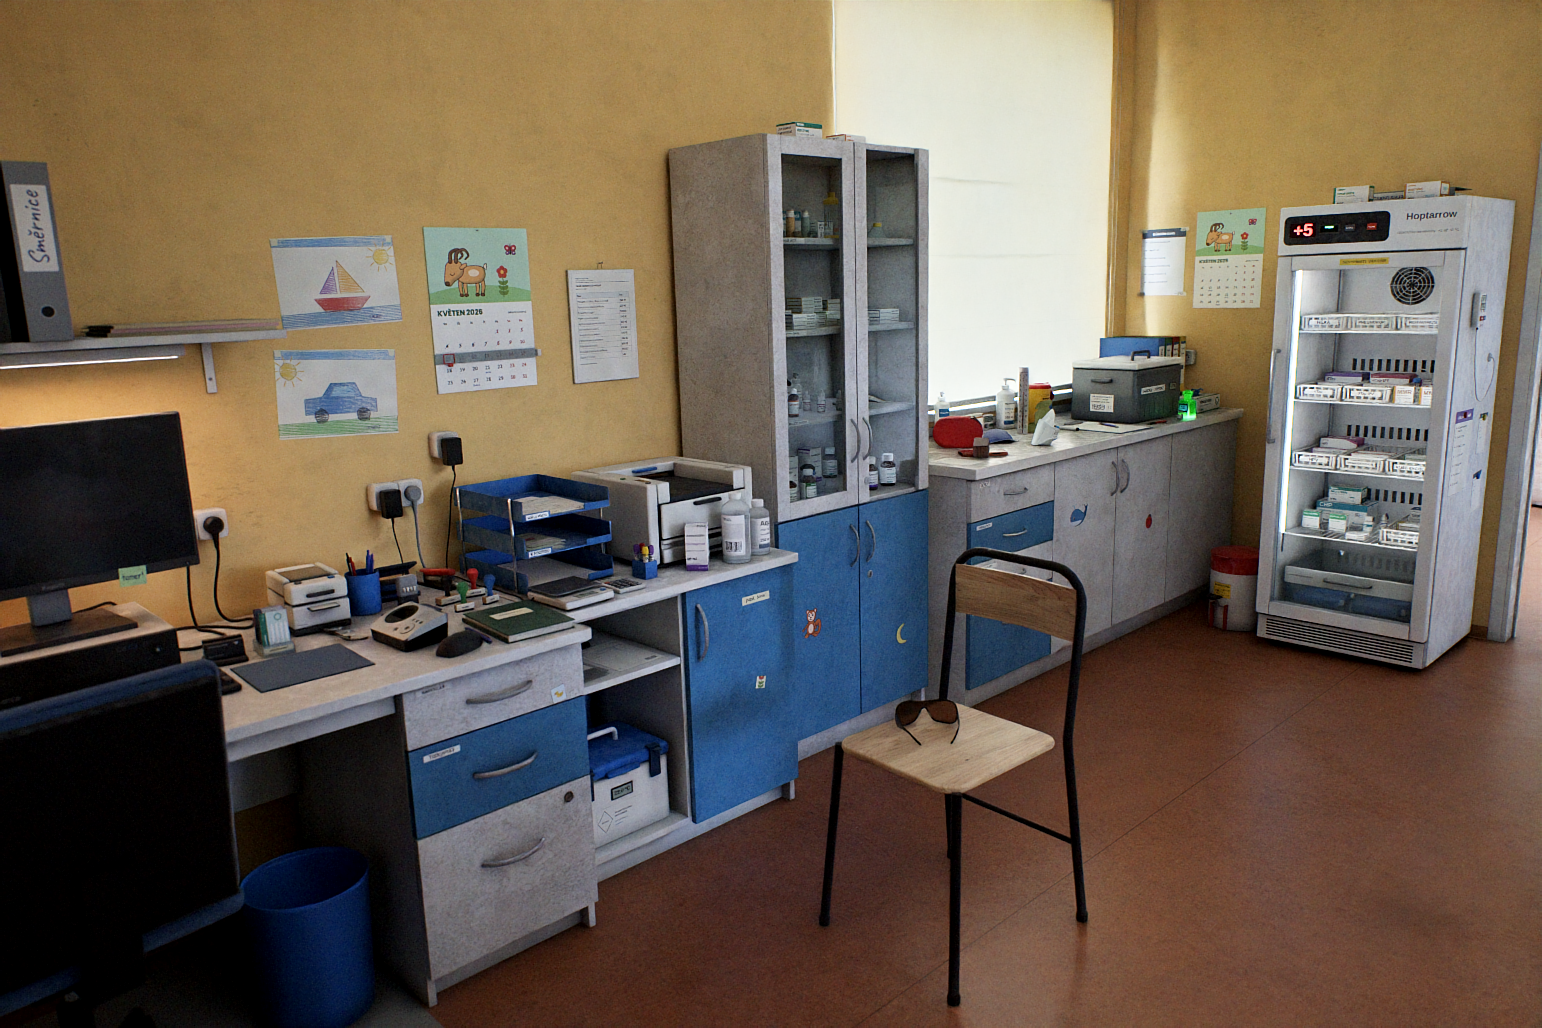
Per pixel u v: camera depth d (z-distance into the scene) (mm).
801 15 3578
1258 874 2723
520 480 2989
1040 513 3881
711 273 3192
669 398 3403
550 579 2791
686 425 3387
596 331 3170
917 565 3642
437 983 2358
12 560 2083
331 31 2569
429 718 2202
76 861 1647
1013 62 4371
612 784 2779
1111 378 4530
